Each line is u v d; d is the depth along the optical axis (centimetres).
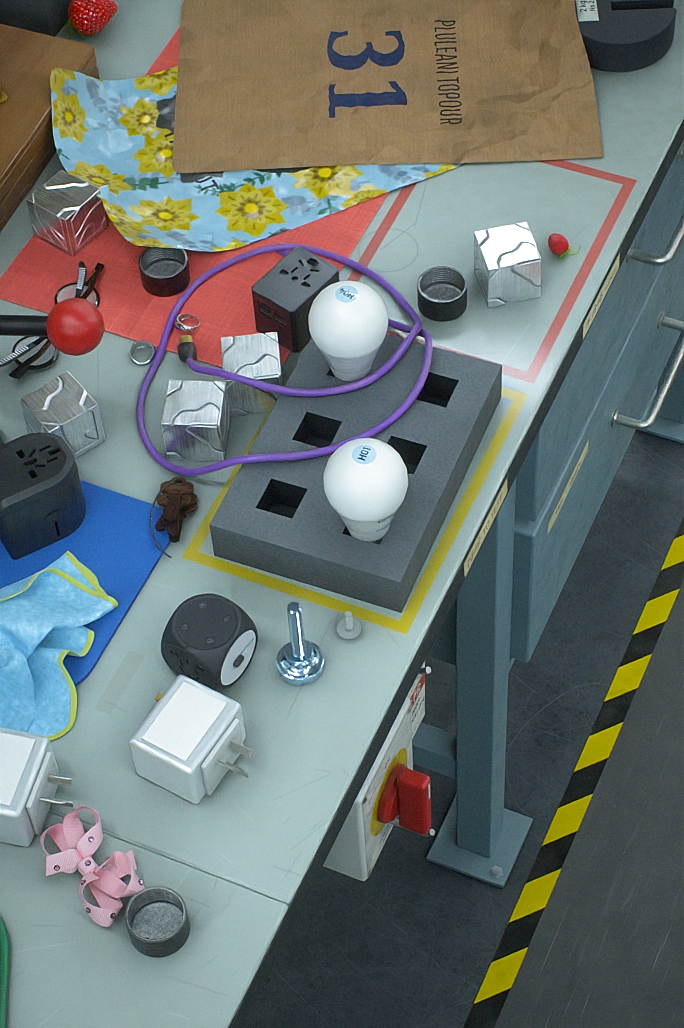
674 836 226.0
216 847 138.4
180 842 138.8
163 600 150.8
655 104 180.1
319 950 220.3
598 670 239.9
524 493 181.7
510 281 164.7
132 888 134.7
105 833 139.8
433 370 157.8
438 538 153.0
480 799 215.7
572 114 179.4
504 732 209.7
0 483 149.1
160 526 153.0
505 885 223.9
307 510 150.3
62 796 141.3
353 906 223.2
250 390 158.6
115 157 178.6
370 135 178.8
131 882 134.7
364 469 142.3
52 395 157.4
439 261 169.9
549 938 219.4
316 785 140.9
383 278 168.3
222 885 136.7
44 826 140.0
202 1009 131.6
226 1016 131.2
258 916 135.3
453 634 201.1
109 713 145.2
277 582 151.3
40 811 138.4
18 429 161.2
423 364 157.0
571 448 192.1
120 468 158.4
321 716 144.2
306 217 173.3
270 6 189.8
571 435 187.7
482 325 165.5
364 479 142.3
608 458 209.4
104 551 153.2
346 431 154.6
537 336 164.5
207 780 138.7
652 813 227.8
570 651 241.6
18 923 135.7
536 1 186.5
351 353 152.9
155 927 134.8
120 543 153.6
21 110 176.3
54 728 144.5
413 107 180.7
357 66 184.2
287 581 151.3
